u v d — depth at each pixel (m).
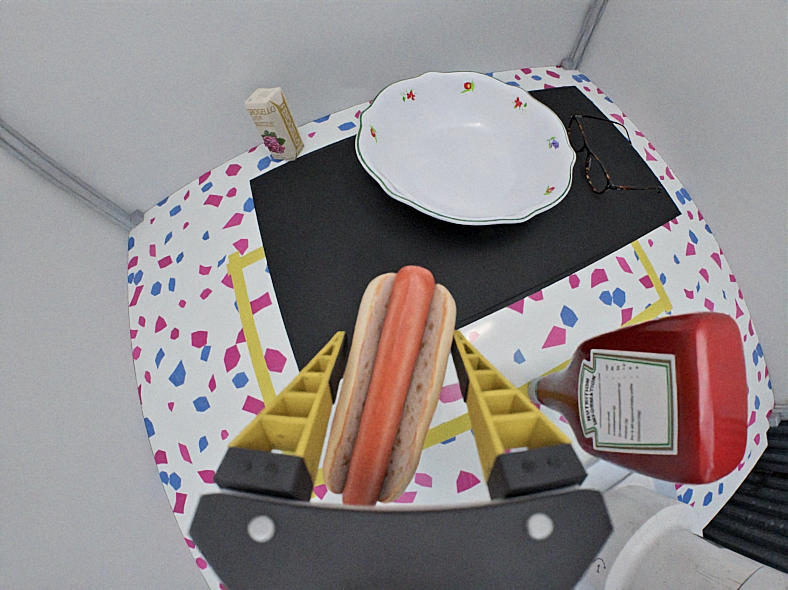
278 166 0.362
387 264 0.310
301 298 0.306
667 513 0.140
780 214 0.168
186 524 0.240
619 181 0.326
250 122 0.338
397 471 0.129
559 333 0.280
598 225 0.309
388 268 0.309
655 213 0.310
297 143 0.346
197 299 0.318
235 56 0.240
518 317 0.288
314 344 0.292
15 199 0.145
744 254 0.247
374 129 0.302
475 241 0.312
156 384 0.291
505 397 0.098
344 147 0.362
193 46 0.202
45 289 0.184
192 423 0.276
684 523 0.132
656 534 0.133
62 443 0.150
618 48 0.297
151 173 0.318
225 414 0.278
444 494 0.245
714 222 0.287
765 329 0.229
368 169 0.264
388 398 0.124
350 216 0.330
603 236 0.305
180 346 0.303
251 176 0.364
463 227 0.317
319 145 0.369
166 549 0.200
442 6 0.266
